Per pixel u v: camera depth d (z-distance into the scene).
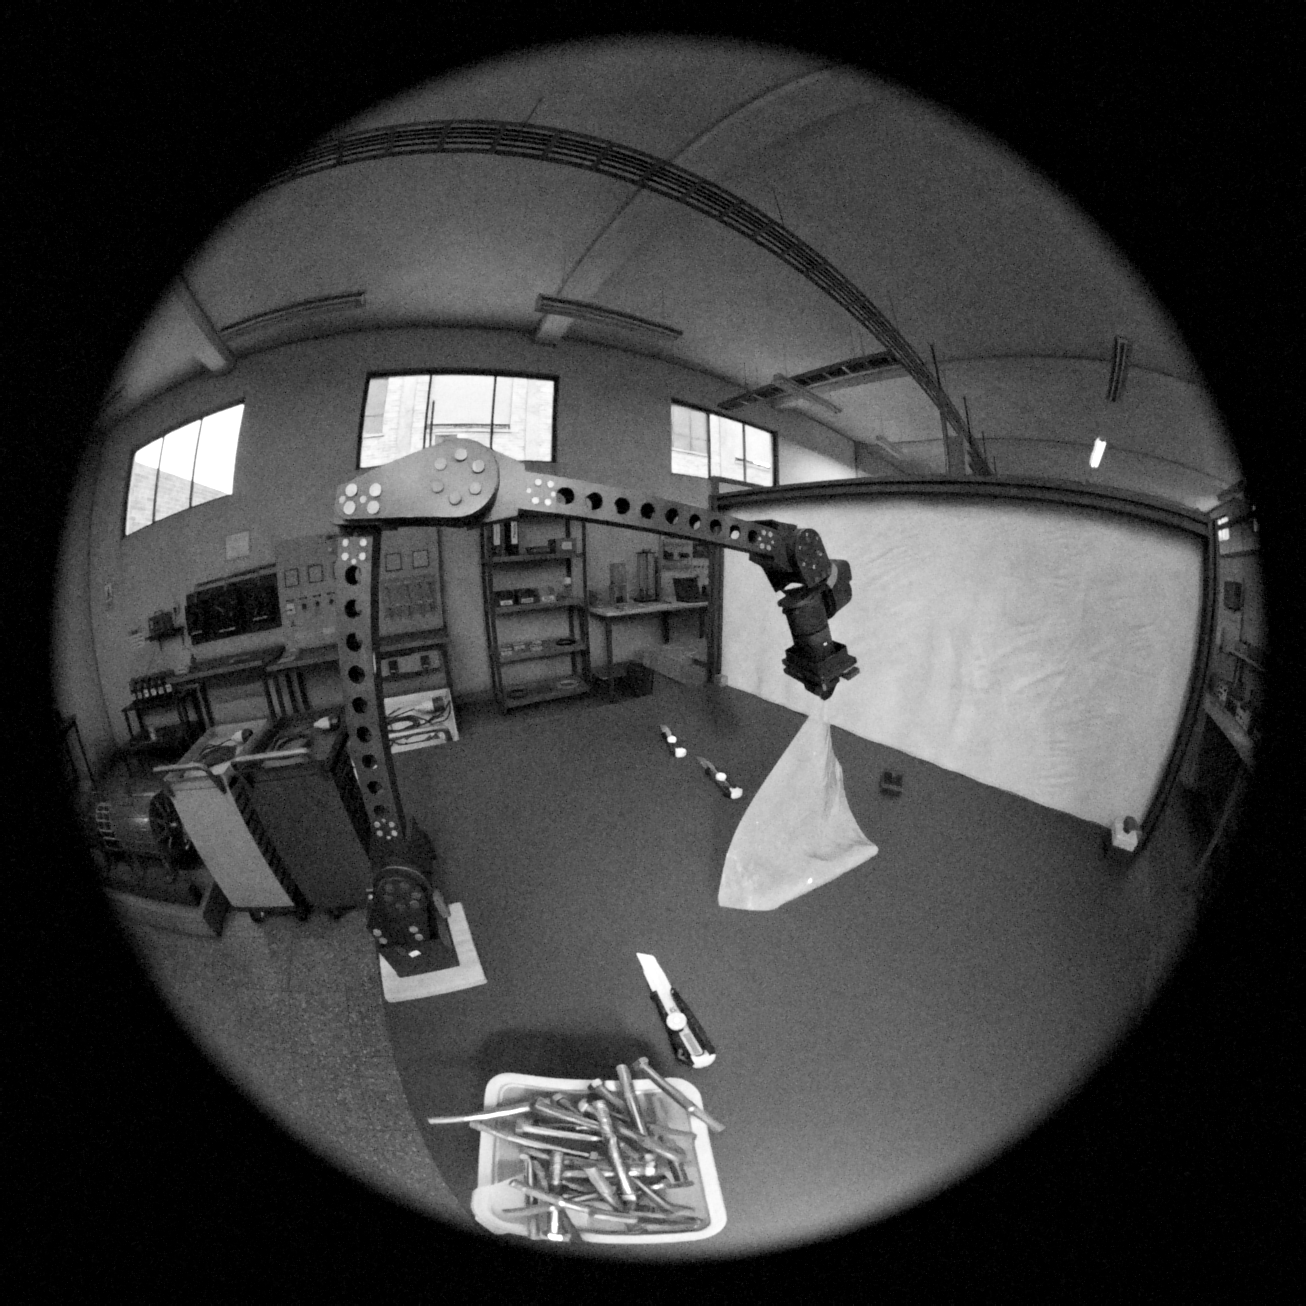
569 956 0.367
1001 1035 0.122
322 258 0.764
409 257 1.251
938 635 0.724
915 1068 0.146
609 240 1.527
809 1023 0.254
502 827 0.613
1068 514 0.405
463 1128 0.101
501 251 1.540
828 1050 0.212
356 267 1.070
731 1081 0.197
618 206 1.254
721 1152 0.108
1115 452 2.016
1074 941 0.171
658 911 0.450
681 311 2.662
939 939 0.313
